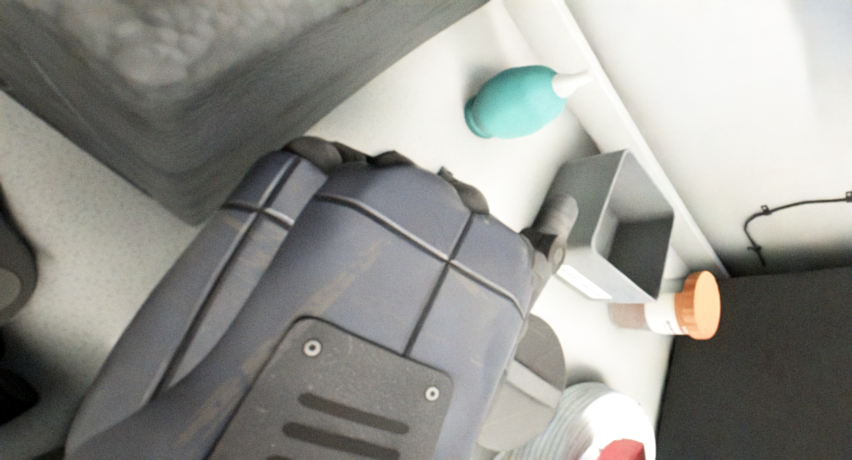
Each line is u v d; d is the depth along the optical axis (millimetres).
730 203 517
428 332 56
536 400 155
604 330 365
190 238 79
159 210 69
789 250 590
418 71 212
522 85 222
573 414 234
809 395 372
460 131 245
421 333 54
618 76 385
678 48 354
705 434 373
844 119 390
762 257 615
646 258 374
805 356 412
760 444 345
